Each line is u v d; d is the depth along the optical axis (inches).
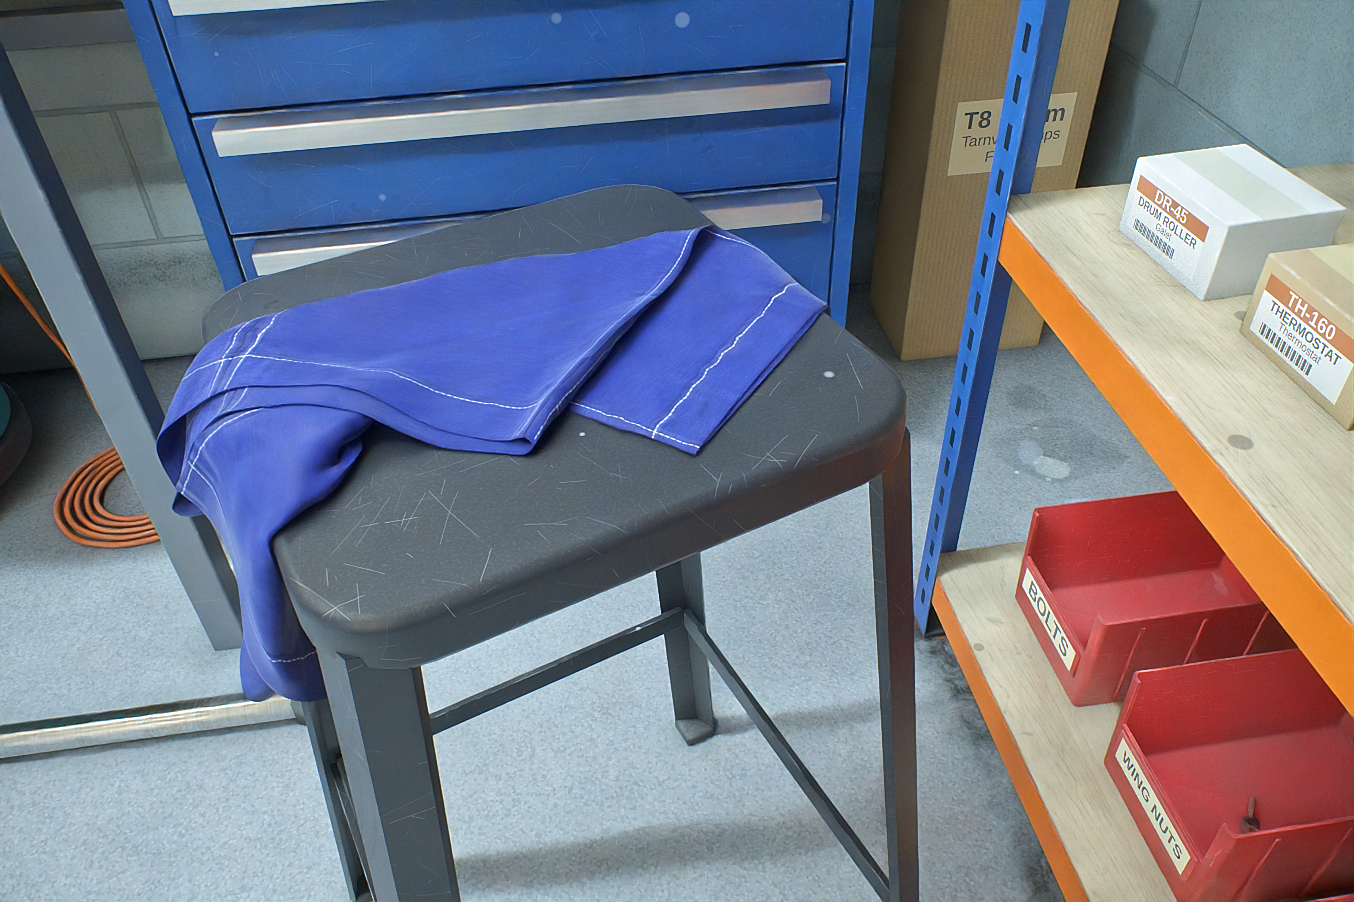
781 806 40.08
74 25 50.28
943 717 42.97
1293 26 43.96
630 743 42.45
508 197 42.15
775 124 41.84
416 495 16.20
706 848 38.85
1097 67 52.22
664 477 16.35
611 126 40.89
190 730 42.82
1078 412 58.09
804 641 46.23
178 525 41.85
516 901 37.50
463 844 39.26
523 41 38.35
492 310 19.79
